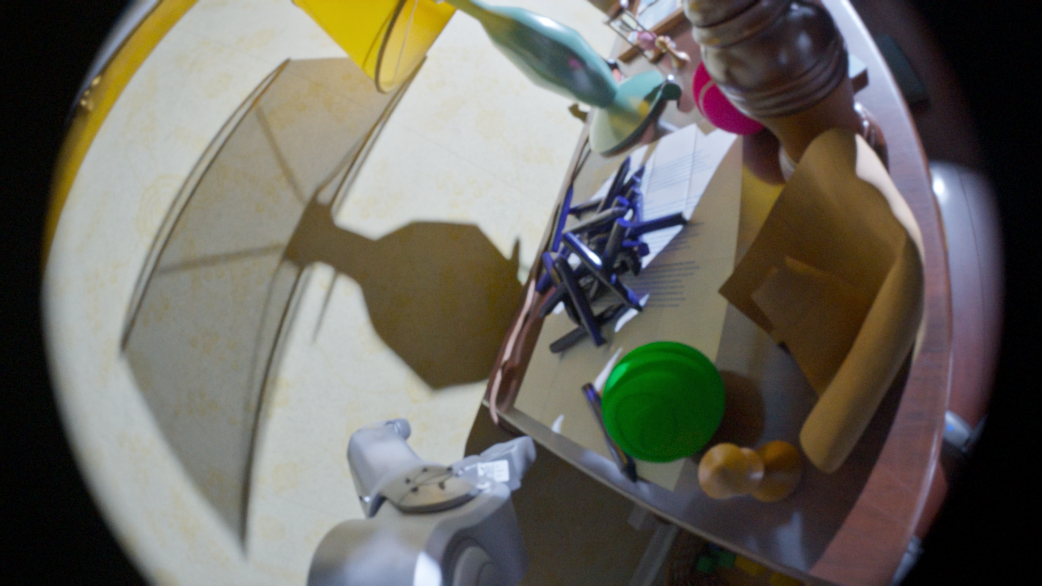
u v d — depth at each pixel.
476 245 0.466
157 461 0.230
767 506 0.111
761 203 0.187
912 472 0.057
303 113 0.361
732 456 0.092
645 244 0.229
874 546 0.055
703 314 0.200
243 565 0.261
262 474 0.309
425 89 0.441
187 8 0.237
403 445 0.178
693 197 0.248
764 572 0.451
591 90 0.358
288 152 0.353
